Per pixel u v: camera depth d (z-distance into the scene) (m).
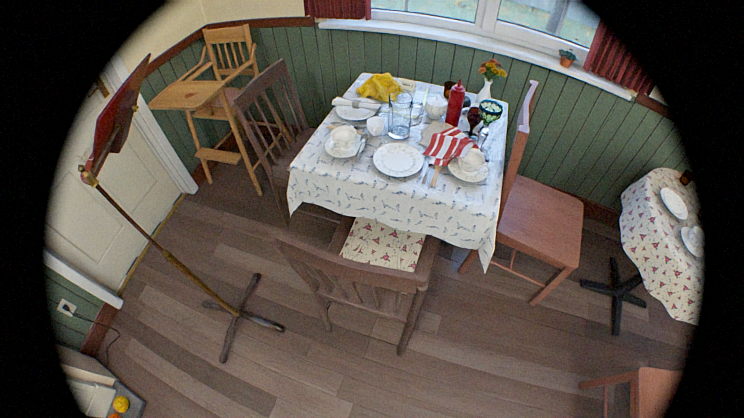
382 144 1.041
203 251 1.716
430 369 1.373
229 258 1.688
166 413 1.243
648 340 1.364
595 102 1.189
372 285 0.720
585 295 1.528
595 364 1.331
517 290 1.560
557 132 1.437
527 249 1.210
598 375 1.300
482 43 1.166
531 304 1.503
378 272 0.653
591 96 1.174
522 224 1.224
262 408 1.285
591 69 1.010
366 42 1.387
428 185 0.941
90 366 1.178
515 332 1.446
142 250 1.733
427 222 1.018
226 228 1.796
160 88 1.370
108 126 0.600
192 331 1.467
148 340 1.433
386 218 1.067
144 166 1.577
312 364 1.393
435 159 0.975
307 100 1.860
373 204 1.036
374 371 1.375
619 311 1.422
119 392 1.238
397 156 0.990
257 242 1.739
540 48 1.149
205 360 1.392
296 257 0.750
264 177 2.003
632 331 1.401
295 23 1.359
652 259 0.908
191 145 1.790
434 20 1.230
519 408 1.258
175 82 1.351
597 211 1.747
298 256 0.737
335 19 1.334
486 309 1.513
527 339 1.425
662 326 1.396
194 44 1.450
